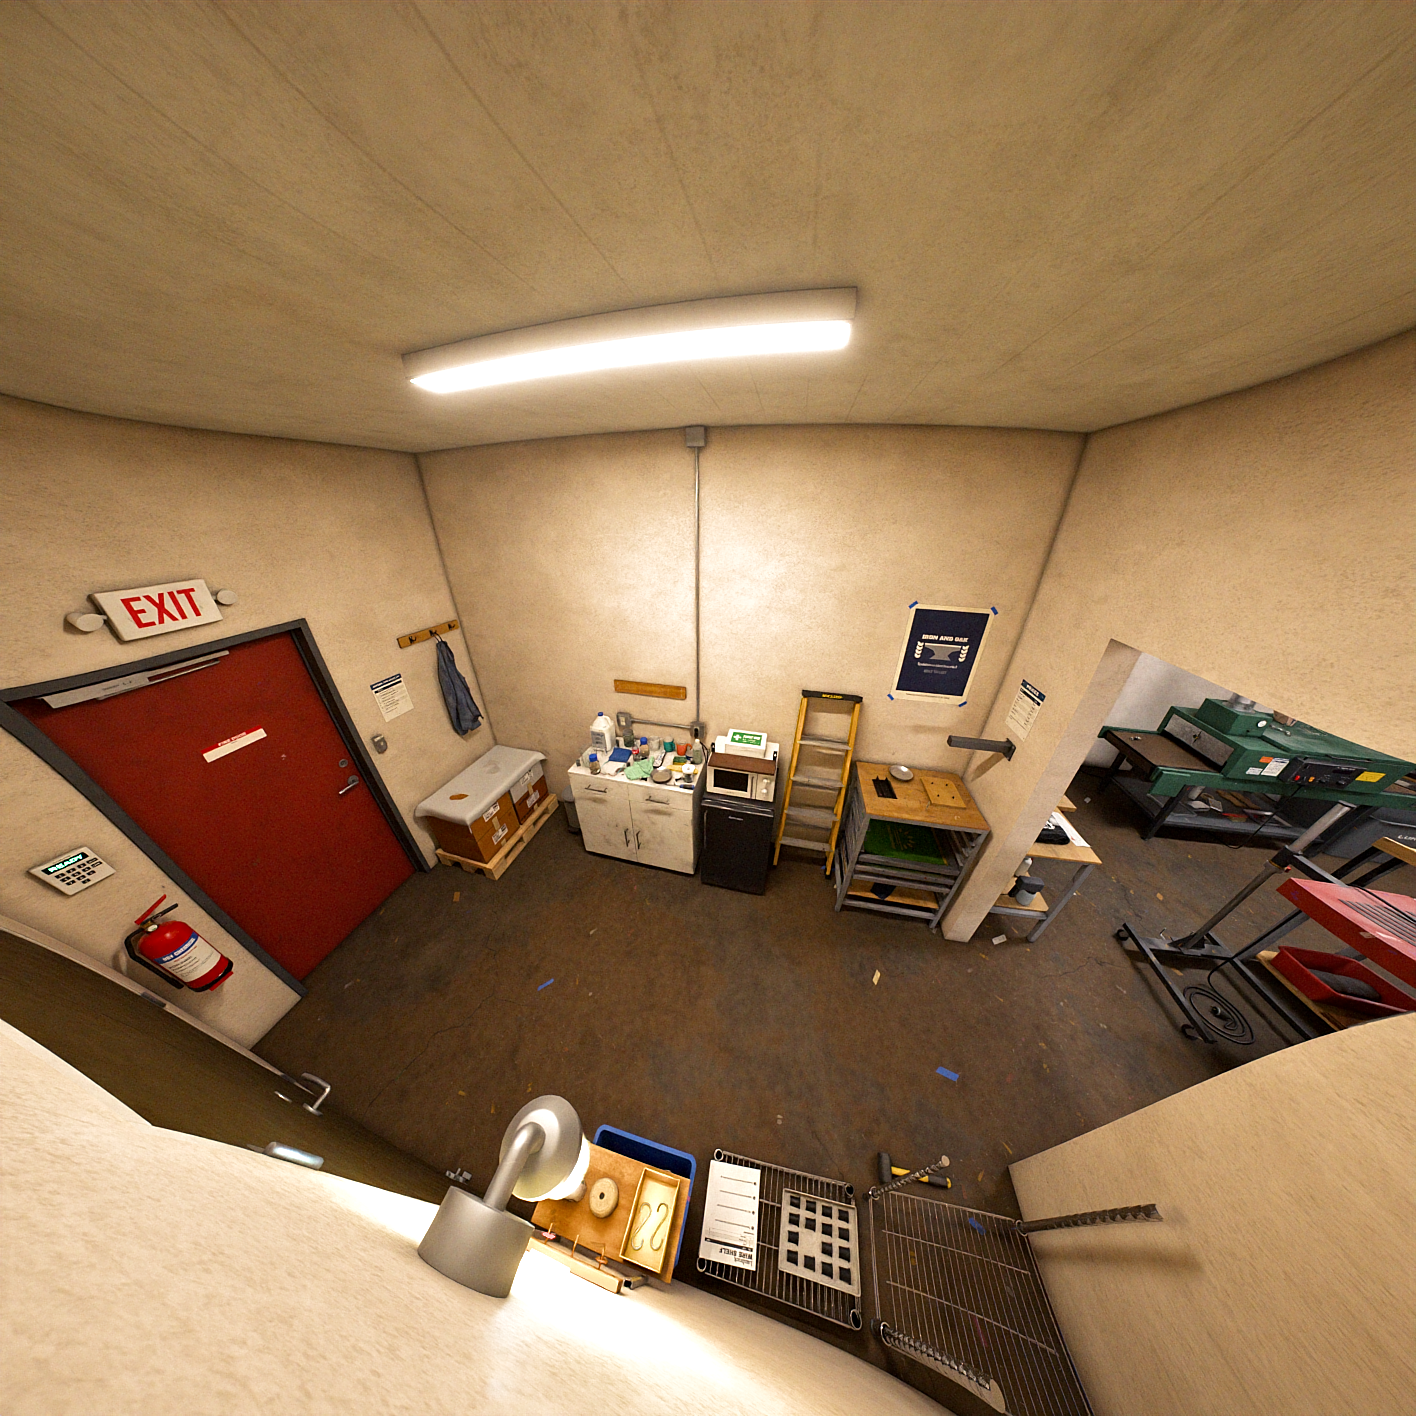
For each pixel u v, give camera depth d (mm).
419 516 2334
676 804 2380
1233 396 865
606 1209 780
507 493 2219
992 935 2269
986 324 731
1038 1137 1380
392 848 2485
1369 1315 576
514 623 2653
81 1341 114
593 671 2678
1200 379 821
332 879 2091
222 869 1564
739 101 324
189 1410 108
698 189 438
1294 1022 1567
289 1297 155
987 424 1502
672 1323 439
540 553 2353
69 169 384
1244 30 277
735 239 536
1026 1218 1162
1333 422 678
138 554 1176
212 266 502
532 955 2180
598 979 2072
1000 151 354
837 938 2302
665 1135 1463
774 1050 1764
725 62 291
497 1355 188
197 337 683
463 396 1258
